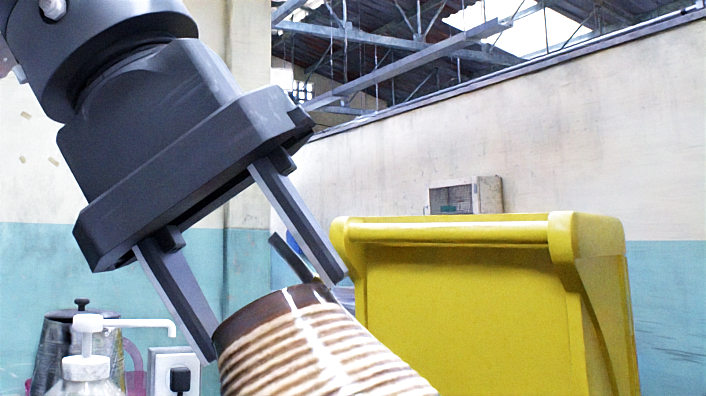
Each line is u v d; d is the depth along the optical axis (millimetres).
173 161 254
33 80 279
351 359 206
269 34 2691
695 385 2753
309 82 13670
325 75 13804
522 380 1849
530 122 3719
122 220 258
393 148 4985
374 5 10383
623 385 1945
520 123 3790
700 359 2742
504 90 3931
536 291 1850
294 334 216
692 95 2859
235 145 245
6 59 350
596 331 1828
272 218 7029
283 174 263
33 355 2195
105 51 268
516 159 3798
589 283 1771
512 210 3797
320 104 5526
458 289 2016
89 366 652
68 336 841
